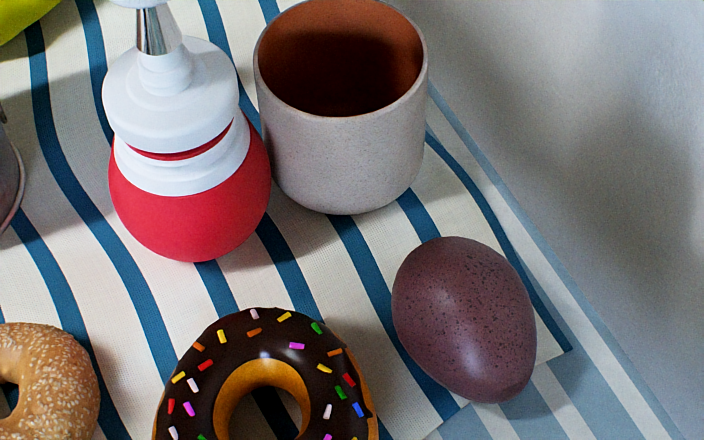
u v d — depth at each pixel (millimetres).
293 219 561
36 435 468
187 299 536
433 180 572
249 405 504
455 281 469
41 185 576
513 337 467
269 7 644
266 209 565
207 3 647
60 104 607
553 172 856
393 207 563
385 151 518
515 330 468
